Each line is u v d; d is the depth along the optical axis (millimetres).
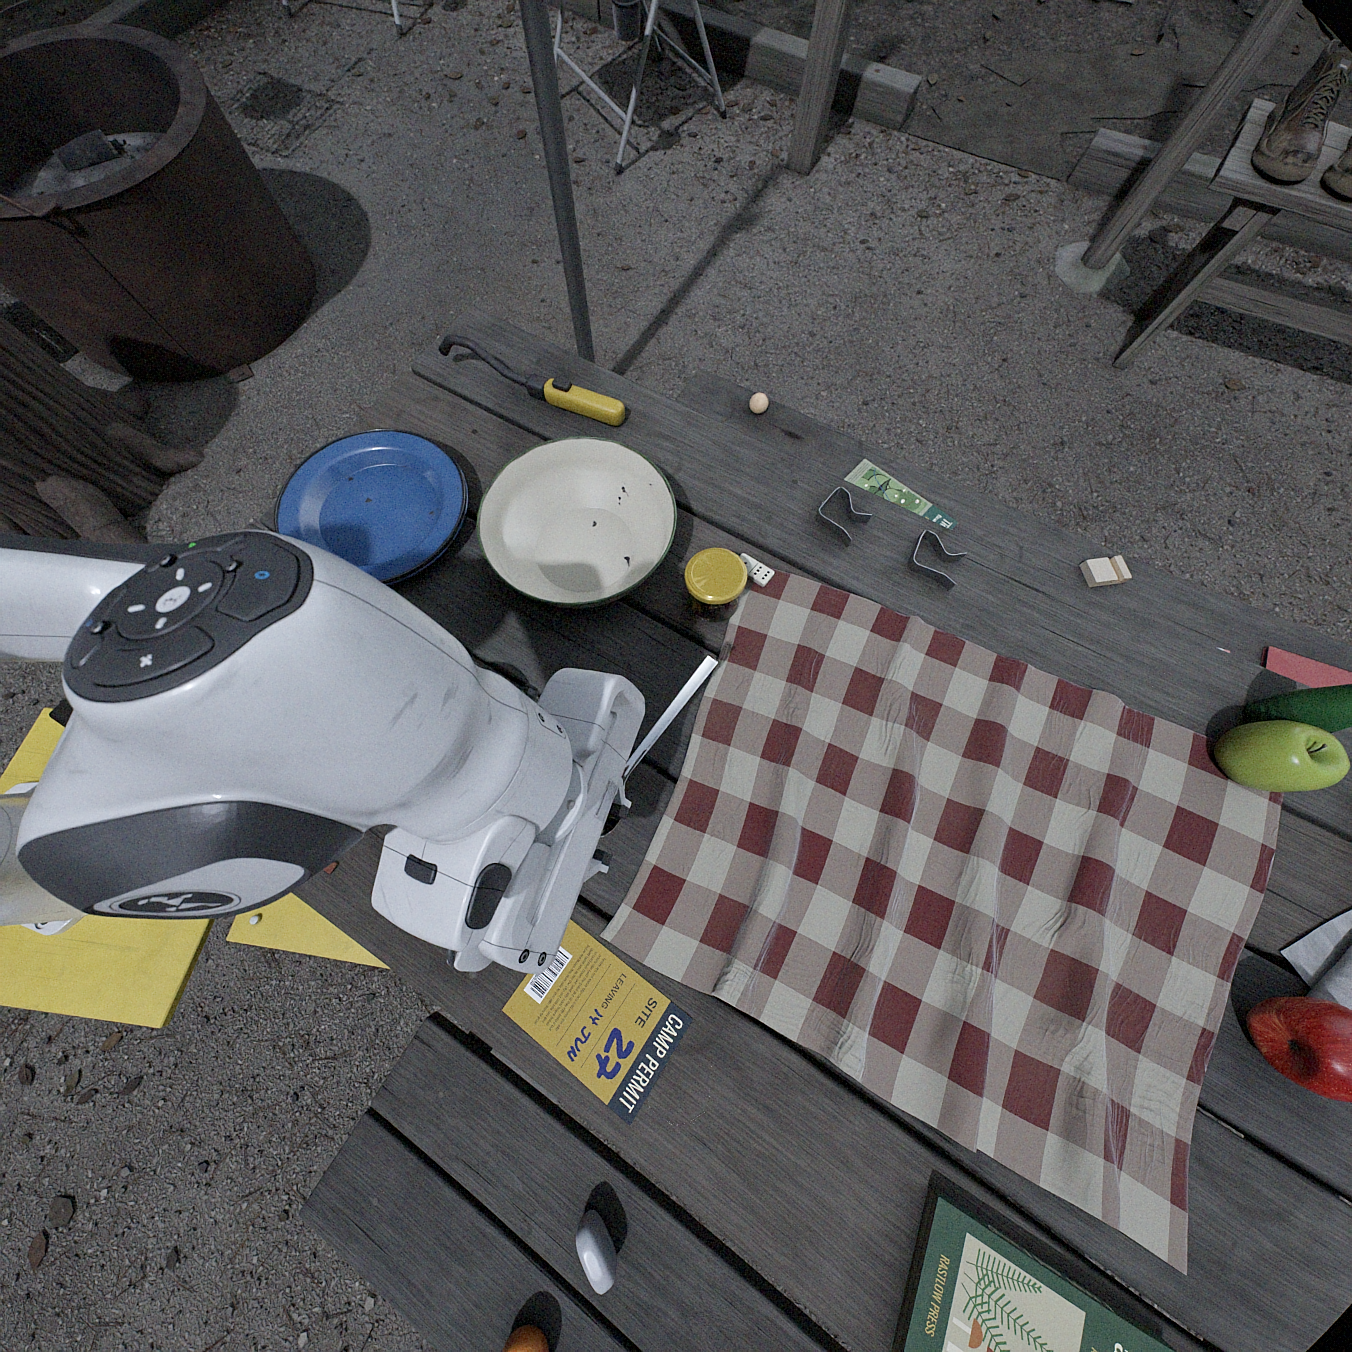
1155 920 516
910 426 1658
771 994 497
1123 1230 443
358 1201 702
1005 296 1831
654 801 558
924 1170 456
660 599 635
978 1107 448
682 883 528
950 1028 476
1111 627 616
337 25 2366
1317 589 1455
